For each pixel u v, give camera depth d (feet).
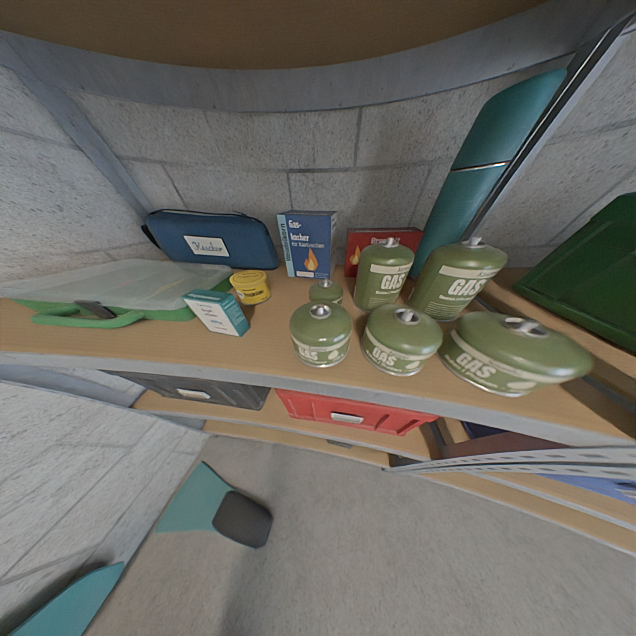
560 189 1.376
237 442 2.998
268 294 1.276
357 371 0.764
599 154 1.273
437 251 0.917
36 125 1.412
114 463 1.905
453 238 1.213
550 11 0.962
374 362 0.773
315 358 0.724
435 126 1.215
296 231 1.312
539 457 0.850
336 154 1.350
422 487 2.587
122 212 1.739
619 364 0.820
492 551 2.274
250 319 1.084
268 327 1.018
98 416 1.725
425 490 2.567
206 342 0.921
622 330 0.886
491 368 0.631
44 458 1.533
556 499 1.387
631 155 1.278
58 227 1.447
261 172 1.501
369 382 0.720
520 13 0.963
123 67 1.252
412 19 0.873
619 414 0.661
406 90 1.085
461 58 1.022
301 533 2.282
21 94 1.386
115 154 1.646
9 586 1.590
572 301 1.045
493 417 0.668
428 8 0.843
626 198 0.951
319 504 2.443
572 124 1.199
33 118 1.406
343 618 1.962
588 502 1.384
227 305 0.807
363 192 1.478
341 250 1.855
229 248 1.542
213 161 1.517
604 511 1.365
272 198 1.616
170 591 2.114
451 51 1.013
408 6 0.822
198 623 1.992
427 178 1.375
